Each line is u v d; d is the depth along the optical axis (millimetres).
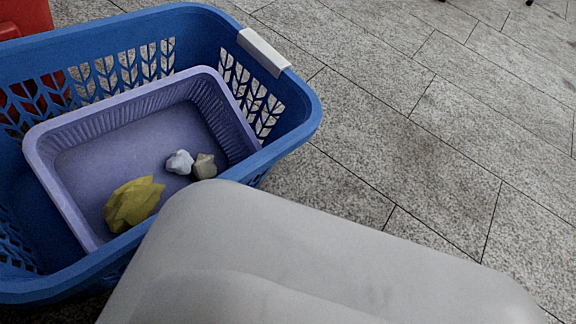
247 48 661
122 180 624
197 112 731
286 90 637
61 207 474
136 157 645
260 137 736
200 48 733
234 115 661
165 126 688
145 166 650
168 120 694
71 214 479
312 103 598
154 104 645
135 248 388
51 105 594
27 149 469
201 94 701
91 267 358
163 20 653
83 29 562
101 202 598
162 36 672
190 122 718
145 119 670
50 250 563
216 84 656
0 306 334
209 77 653
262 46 648
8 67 513
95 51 594
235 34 673
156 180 655
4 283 332
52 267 550
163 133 682
